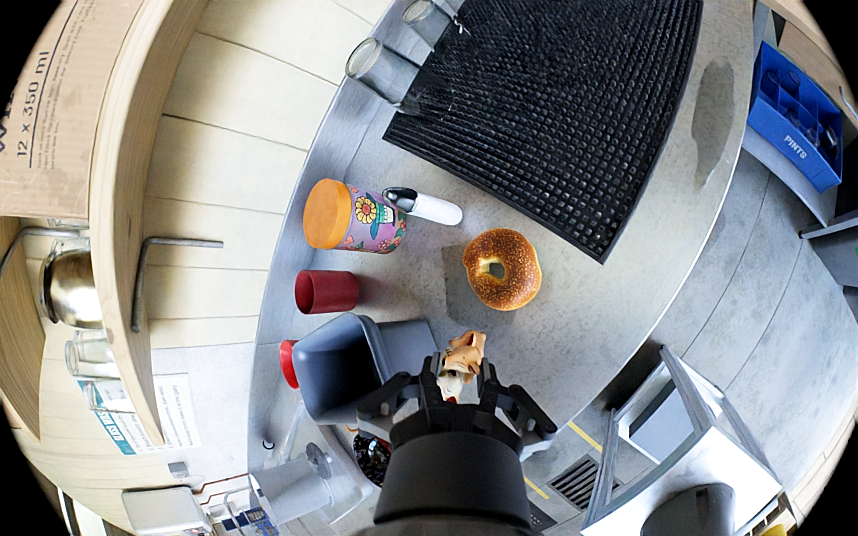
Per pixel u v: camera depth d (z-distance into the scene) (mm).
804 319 350
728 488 171
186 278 420
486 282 327
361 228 376
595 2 237
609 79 250
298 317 664
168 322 420
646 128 229
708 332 701
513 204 323
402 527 63
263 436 877
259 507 1248
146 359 284
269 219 504
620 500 348
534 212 315
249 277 538
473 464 98
